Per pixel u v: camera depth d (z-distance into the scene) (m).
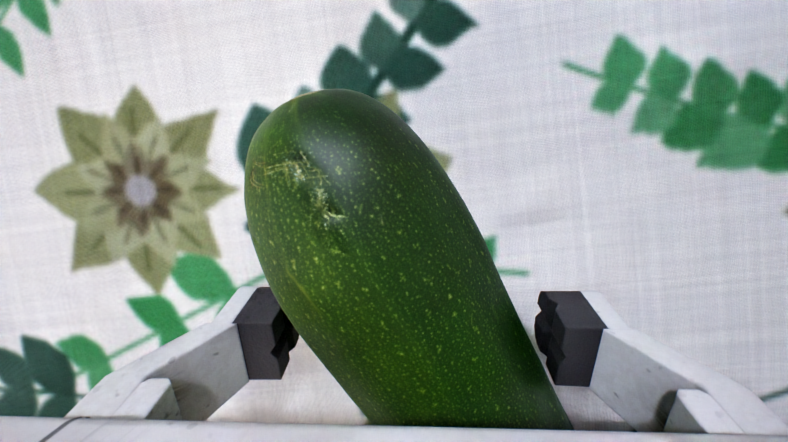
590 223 0.113
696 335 0.114
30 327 0.132
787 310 0.111
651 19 0.106
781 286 0.111
